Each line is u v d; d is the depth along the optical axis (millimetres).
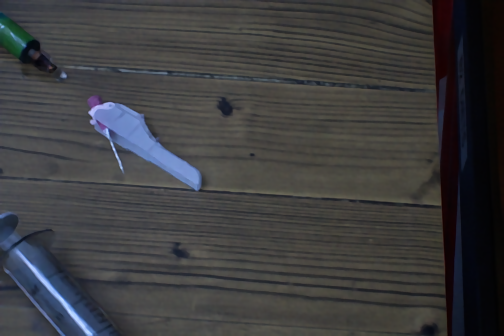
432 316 531
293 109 597
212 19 631
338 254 548
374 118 596
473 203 877
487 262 845
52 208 557
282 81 608
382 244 552
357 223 559
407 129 593
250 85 605
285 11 636
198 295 533
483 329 814
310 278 540
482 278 838
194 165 575
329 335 524
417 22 635
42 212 555
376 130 591
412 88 608
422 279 542
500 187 871
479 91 938
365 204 565
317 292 536
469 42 968
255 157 579
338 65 615
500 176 875
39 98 595
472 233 870
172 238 550
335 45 623
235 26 628
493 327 815
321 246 550
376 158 581
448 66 1224
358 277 542
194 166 574
